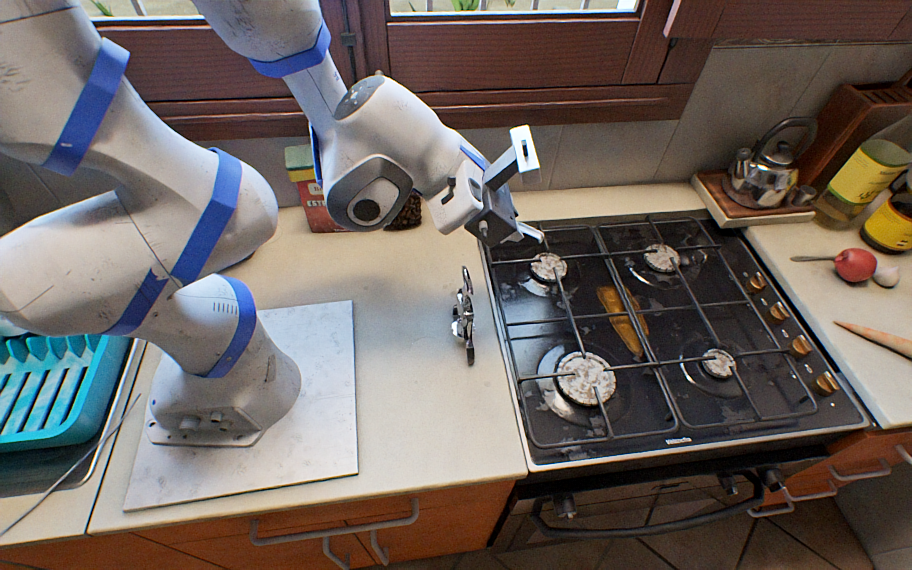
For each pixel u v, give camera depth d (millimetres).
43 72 326
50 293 386
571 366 792
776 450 853
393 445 686
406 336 804
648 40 795
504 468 672
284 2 404
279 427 688
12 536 595
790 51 874
